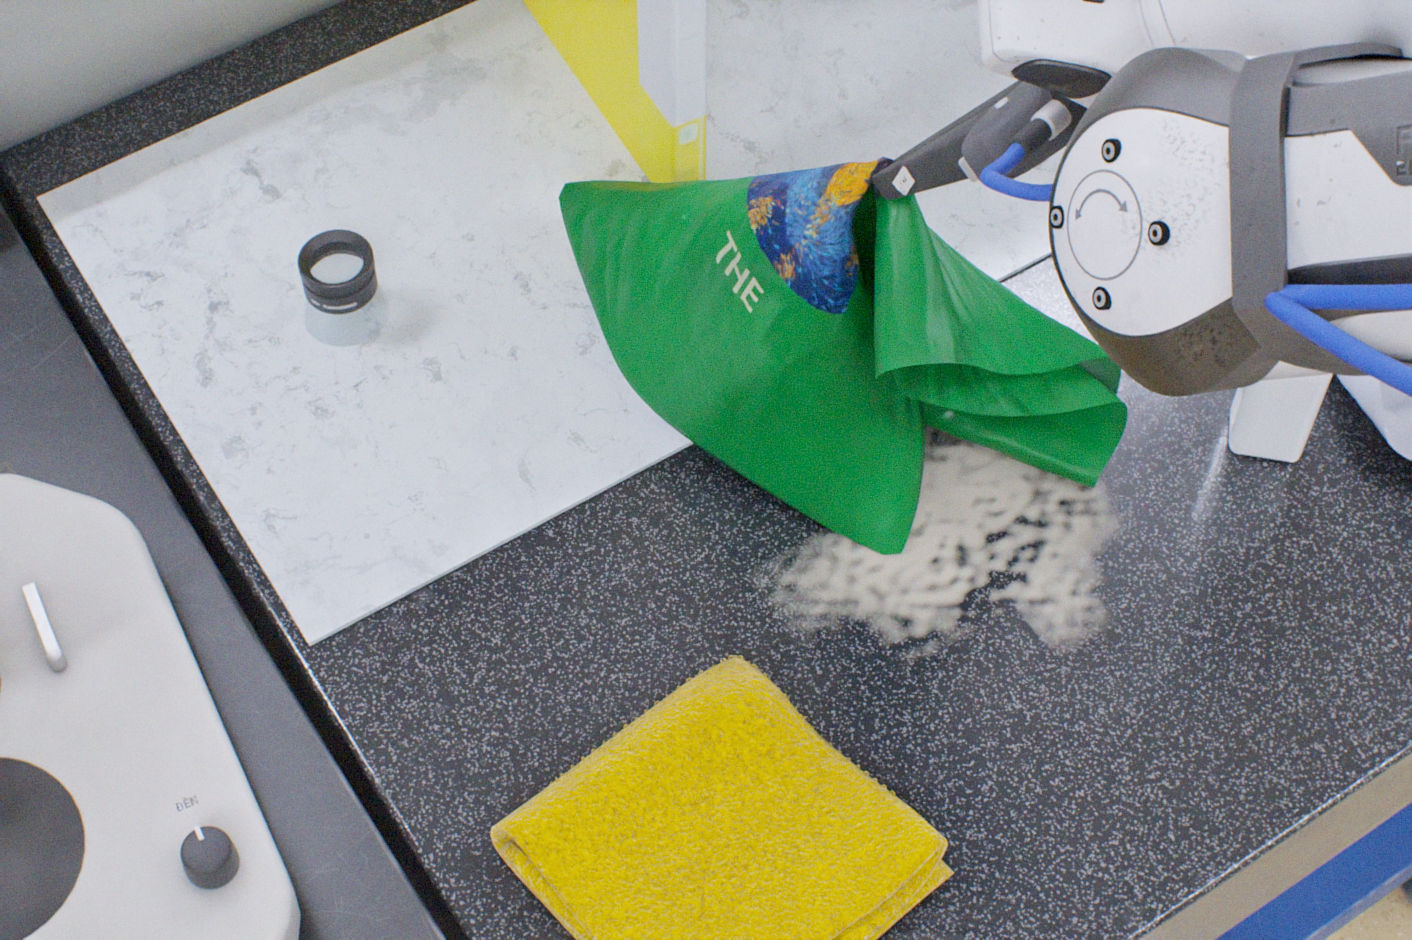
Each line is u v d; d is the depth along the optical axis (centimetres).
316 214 118.2
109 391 111.7
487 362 112.4
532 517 106.9
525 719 100.8
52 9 117.4
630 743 97.7
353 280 109.7
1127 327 61.5
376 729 100.5
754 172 120.1
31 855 92.6
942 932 94.8
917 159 87.7
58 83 121.4
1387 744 100.2
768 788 97.5
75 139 121.9
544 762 99.6
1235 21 68.7
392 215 118.2
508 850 95.9
